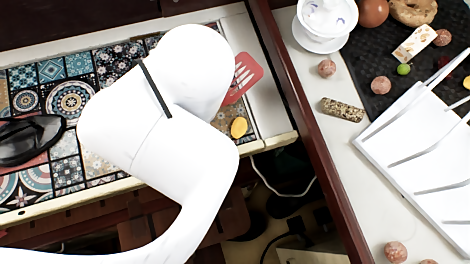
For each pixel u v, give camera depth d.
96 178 0.543
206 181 0.258
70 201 0.513
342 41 0.599
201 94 0.281
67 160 0.548
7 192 0.525
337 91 0.586
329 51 0.589
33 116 0.559
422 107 0.562
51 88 0.588
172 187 0.267
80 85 0.594
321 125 0.562
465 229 0.502
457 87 0.602
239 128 0.576
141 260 0.205
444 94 0.595
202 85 0.279
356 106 0.578
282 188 1.409
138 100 0.264
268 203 1.349
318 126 0.526
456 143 0.545
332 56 0.609
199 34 0.287
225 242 1.320
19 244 0.768
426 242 0.510
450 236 0.497
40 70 0.598
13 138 0.543
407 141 0.541
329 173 0.500
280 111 0.604
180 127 0.267
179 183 0.263
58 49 0.614
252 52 0.641
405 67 0.584
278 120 0.597
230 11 0.669
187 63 0.278
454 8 0.659
